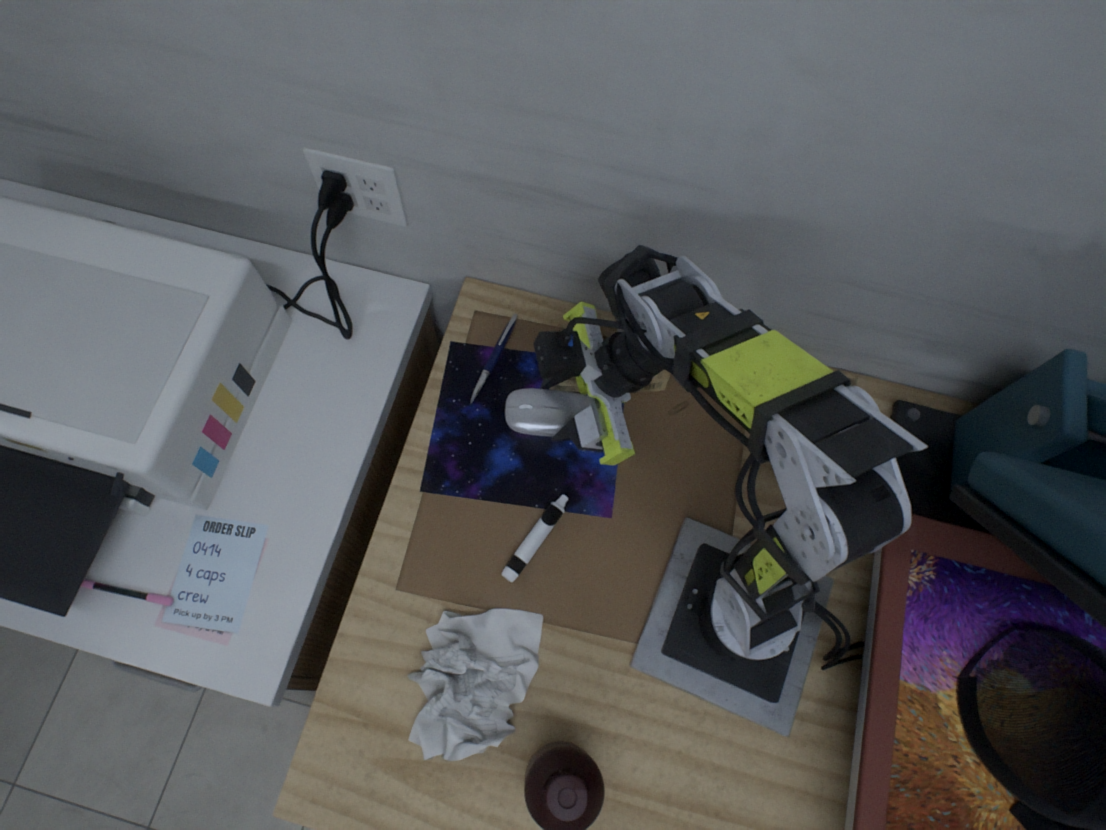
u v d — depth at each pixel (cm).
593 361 76.0
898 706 74.3
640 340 70.2
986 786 71.8
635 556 92.3
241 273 91.8
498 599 90.0
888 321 89.9
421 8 65.4
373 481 108.6
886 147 65.9
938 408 100.8
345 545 103.0
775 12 56.9
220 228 113.4
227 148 93.2
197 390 88.1
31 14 79.5
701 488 95.7
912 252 77.5
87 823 149.4
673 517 94.3
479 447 96.9
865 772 72.2
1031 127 60.1
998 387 96.7
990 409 88.3
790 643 85.3
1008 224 70.4
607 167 78.0
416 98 76.0
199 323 88.7
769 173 72.6
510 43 66.4
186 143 94.6
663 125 70.5
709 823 81.7
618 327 68.5
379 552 91.7
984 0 51.8
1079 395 74.4
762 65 61.5
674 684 85.5
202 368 87.9
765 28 58.4
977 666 75.9
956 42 55.2
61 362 86.1
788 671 86.3
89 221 93.6
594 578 91.2
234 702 158.6
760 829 81.6
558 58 66.5
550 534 93.0
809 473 49.5
